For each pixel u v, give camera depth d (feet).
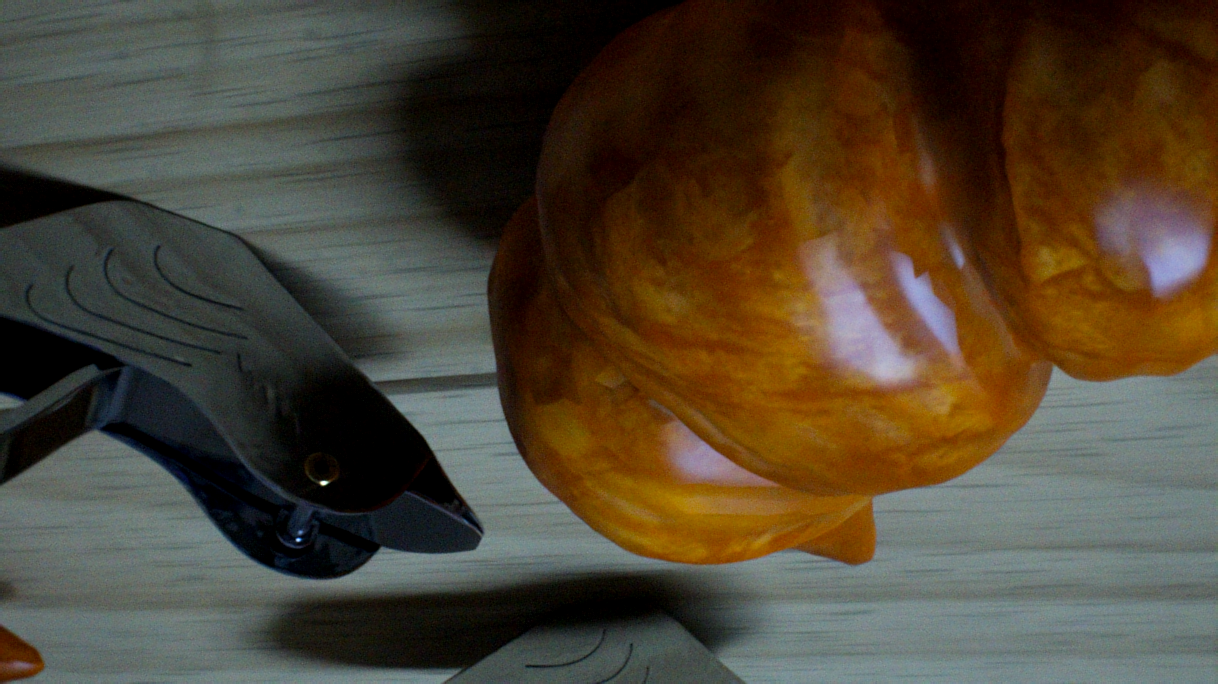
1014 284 0.841
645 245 0.873
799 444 0.901
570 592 1.372
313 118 1.094
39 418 1.110
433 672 1.477
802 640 1.363
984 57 0.827
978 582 1.282
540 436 0.991
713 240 0.854
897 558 1.280
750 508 0.988
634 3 0.997
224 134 1.115
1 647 1.459
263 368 1.141
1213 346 0.864
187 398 1.123
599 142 0.889
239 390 1.132
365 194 1.129
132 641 1.523
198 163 1.136
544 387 0.979
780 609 1.342
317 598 1.434
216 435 1.150
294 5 1.039
